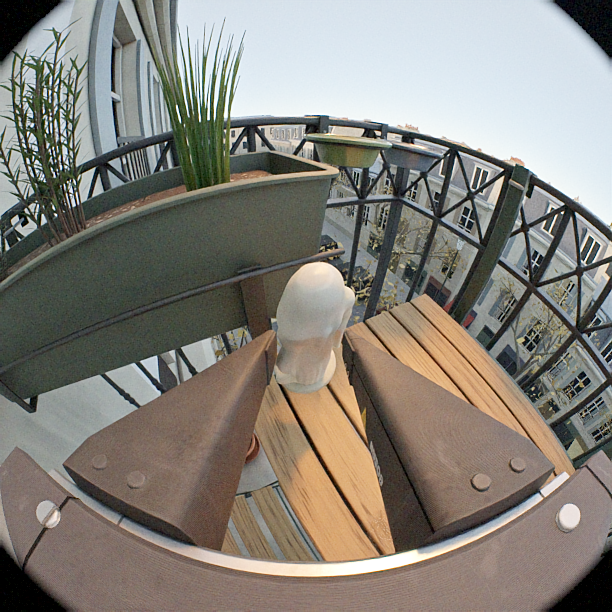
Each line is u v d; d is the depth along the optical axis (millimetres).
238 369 82
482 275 307
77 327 133
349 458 206
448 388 261
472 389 256
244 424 67
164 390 512
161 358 1162
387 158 309
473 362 288
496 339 339
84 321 135
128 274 137
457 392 256
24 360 92
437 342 318
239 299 210
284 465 200
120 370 634
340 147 229
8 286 69
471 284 332
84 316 132
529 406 220
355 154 234
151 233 128
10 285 70
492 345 350
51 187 90
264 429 229
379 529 146
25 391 117
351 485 184
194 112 128
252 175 245
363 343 112
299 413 245
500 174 241
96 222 168
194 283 174
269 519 328
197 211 136
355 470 196
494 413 225
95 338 151
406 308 370
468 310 352
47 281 95
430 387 66
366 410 77
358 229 476
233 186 131
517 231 253
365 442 223
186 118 127
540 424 193
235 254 175
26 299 87
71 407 304
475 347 308
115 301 143
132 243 125
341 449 214
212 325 215
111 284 133
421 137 329
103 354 166
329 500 173
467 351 303
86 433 317
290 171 226
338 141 214
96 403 416
